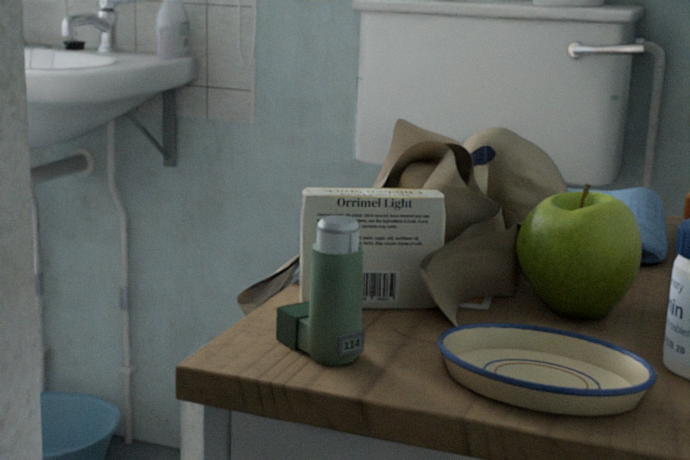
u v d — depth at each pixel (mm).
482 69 1604
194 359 553
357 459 526
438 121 1647
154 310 2122
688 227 541
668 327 557
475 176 702
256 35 1904
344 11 1835
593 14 1522
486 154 726
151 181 2054
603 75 1544
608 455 472
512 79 1592
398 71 1652
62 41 2051
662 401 521
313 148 1916
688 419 501
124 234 2071
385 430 509
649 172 1689
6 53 505
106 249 2128
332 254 533
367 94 1679
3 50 503
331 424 519
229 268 2037
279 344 578
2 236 518
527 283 702
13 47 510
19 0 511
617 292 615
